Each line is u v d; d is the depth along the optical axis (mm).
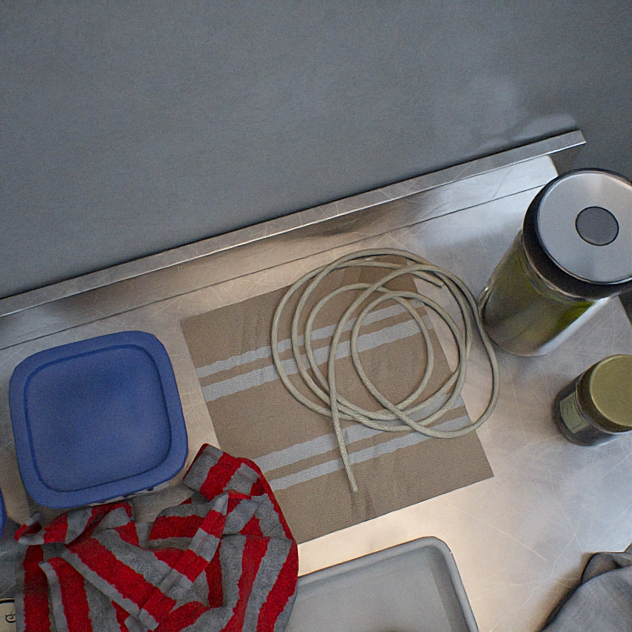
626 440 831
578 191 669
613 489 815
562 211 662
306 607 766
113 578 696
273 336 844
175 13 497
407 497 804
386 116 700
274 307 861
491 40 644
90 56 507
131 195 679
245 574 714
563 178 671
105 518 748
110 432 685
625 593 757
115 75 532
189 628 680
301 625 760
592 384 741
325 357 843
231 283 869
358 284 866
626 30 701
